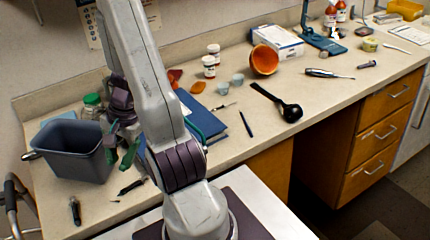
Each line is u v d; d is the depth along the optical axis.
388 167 1.764
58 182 0.898
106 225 0.801
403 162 1.873
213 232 0.453
